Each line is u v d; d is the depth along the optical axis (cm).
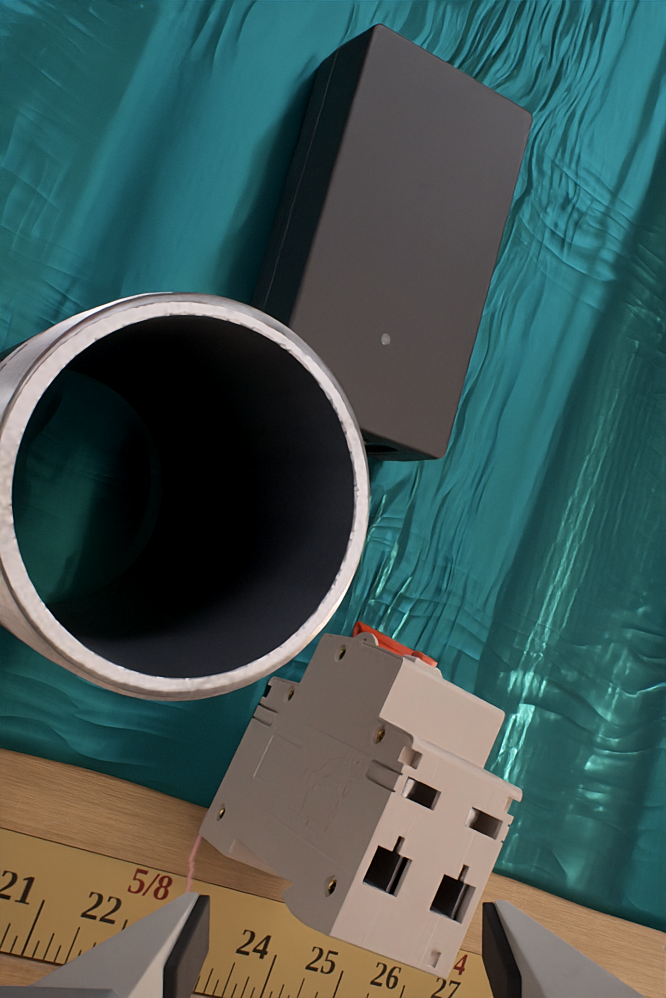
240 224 31.3
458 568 35.4
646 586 39.6
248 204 31.4
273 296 29.9
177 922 16.0
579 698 38.1
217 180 30.9
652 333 39.5
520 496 36.6
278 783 28.8
